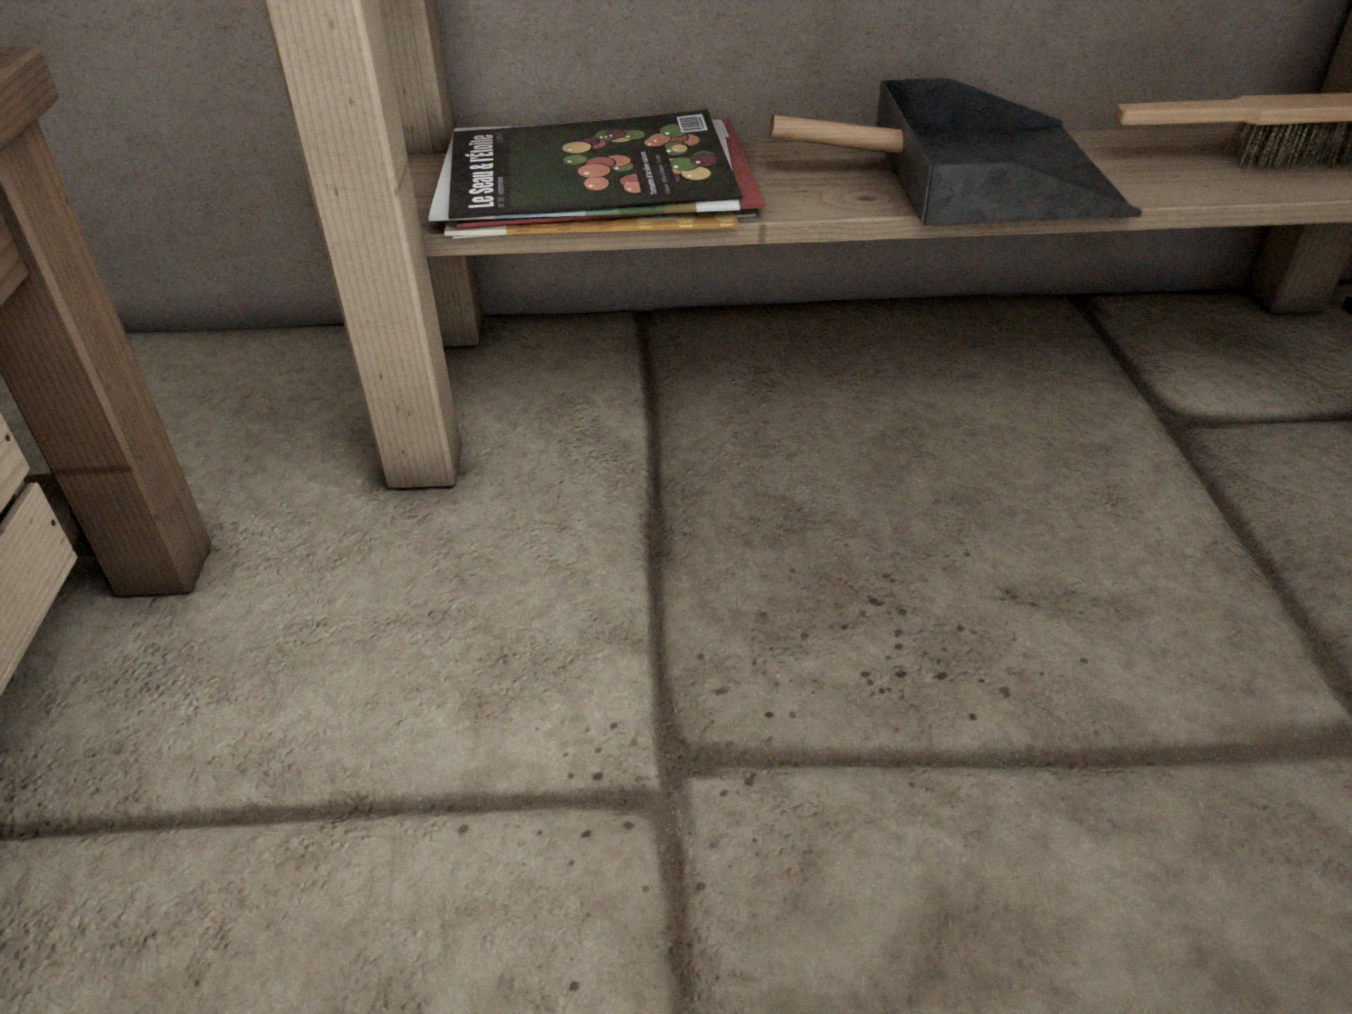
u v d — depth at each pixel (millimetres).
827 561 975
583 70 1147
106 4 1079
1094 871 734
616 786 798
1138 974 679
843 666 880
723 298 1339
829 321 1303
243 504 1050
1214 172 1042
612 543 998
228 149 1181
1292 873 732
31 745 830
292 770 807
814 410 1158
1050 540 993
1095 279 1352
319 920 715
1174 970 681
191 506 959
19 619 762
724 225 953
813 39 1140
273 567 979
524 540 1003
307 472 1088
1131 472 1069
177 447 1123
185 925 713
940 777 796
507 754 816
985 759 815
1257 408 1152
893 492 1049
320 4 764
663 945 702
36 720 849
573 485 1066
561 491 1059
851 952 693
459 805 791
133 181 1199
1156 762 811
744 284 1327
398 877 739
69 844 763
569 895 727
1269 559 978
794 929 706
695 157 1022
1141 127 1224
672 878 743
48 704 861
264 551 996
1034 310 1314
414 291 920
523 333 1292
